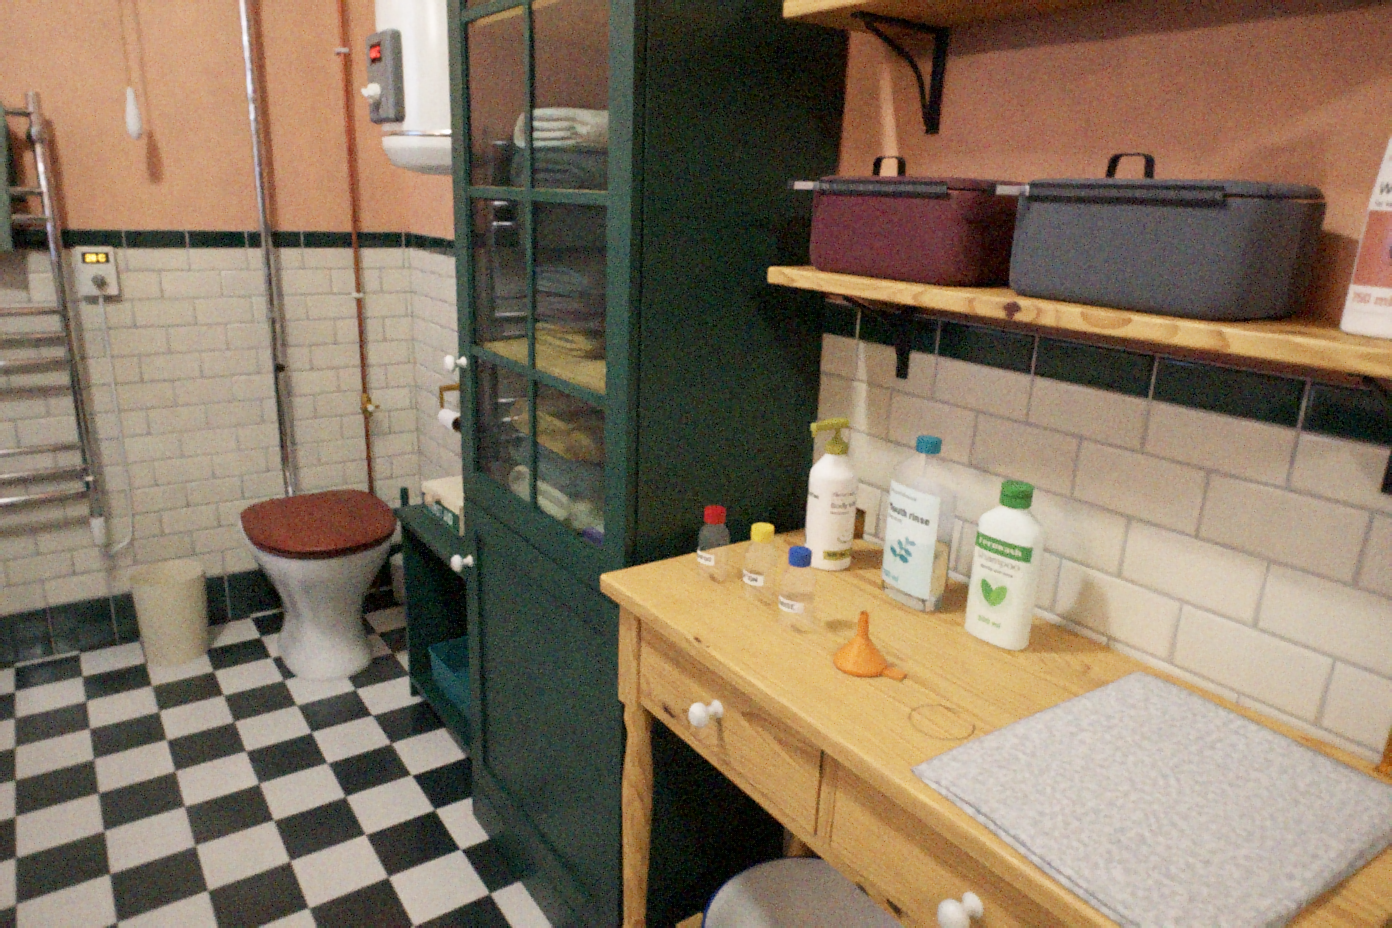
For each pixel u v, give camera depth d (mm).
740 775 1090
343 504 2614
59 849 1890
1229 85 925
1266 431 931
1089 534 1108
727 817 1592
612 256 1240
